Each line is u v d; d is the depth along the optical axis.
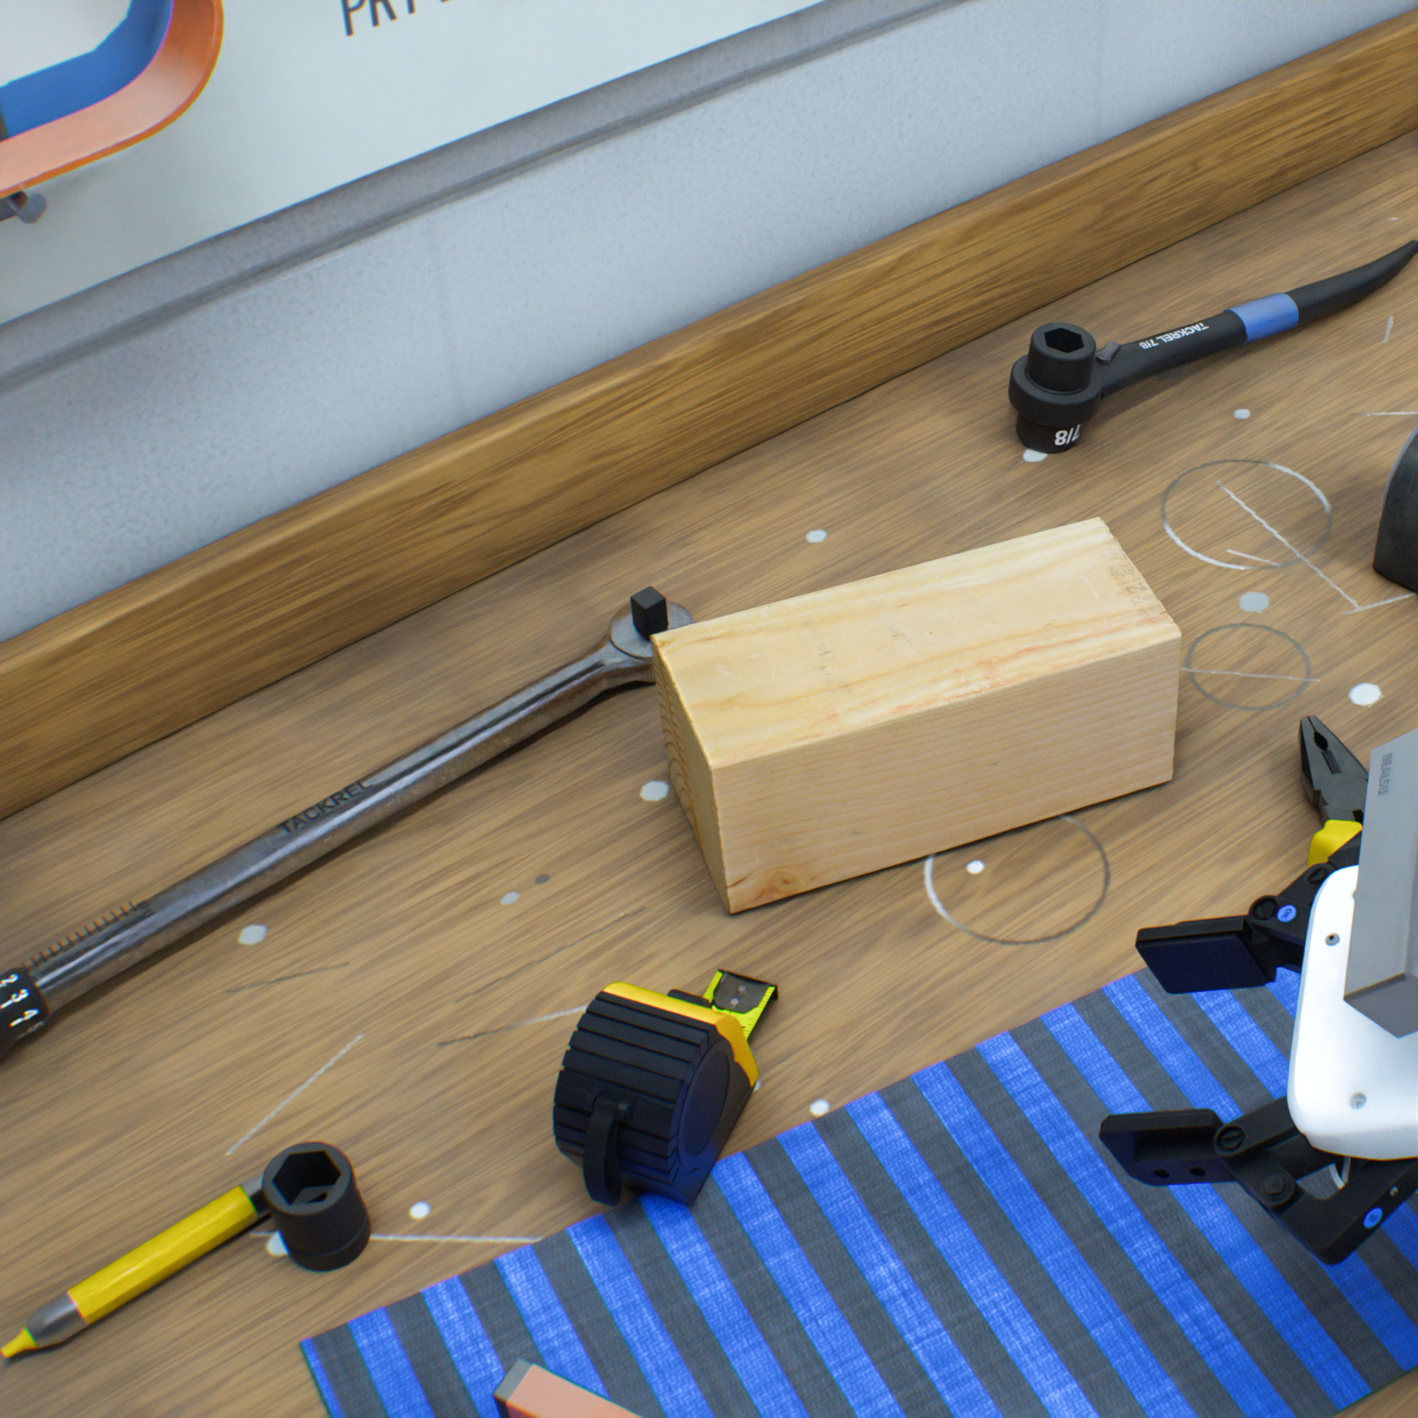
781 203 1.140
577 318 1.086
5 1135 0.839
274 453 1.000
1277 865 0.977
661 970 0.922
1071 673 0.943
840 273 1.172
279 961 0.916
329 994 0.904
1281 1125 0.688
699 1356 0.785
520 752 1.014
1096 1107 0.876
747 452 1.185
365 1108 0.862
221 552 0.991
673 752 0.974
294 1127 0.853
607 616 1.085
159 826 0.969
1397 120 1.440
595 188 1.053
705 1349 0.787
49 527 0.934
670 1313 0.798
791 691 0.923
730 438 1.171
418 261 1.003
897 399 1.223
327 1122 0.855
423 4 0.913
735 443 1.176
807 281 1.166
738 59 1.073
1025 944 0.940
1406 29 1.399
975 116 1.204
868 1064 0.890
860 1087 0.881
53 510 0.932
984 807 0.967
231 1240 0.811
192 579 0.978
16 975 0.865
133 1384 0.761
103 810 0.975
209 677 1.011
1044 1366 0.787
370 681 1.045
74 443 0.923
